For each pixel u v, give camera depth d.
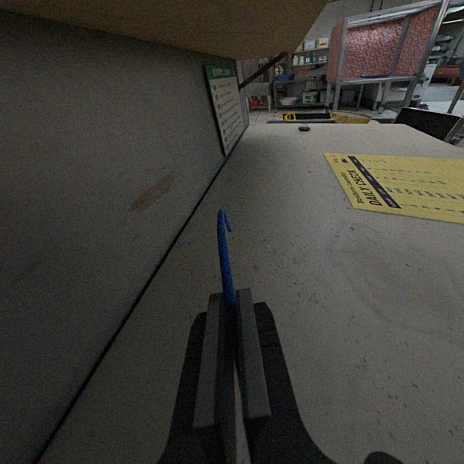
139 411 0.123
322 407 0.116
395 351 0.135
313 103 3.268
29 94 0.113
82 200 0.141
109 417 0.122
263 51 0.443
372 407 0.115
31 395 0.112
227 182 0.376
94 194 0.150
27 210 0.111
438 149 0.409
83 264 0.141
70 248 0.133
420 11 1.845
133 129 0.190
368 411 0.113
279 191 0.329
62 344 0.127
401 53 2.184
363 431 0.107
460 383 0.119
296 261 0.206
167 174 0.244
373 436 0.106
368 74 2.477
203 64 0.359
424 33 1.817
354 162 0.394
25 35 0.112
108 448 0.111
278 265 0.204
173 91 0.260
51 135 0.123
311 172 0.377
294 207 0.287
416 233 0.223
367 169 0.363
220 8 0.135
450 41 4.573
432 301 0.160
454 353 0.131
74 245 0.135
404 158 0.387
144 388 0.132
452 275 0.177
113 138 0.168
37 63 0.117
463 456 0.098
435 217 0.240
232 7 0.135
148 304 0.182
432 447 0.101
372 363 0.131
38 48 0.117
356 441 0.105
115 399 0.128
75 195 0.137
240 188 0.351
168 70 0.250
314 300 0.170
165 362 0.143
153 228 0.217
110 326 0.162
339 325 0.152
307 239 0.231
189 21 0.156
